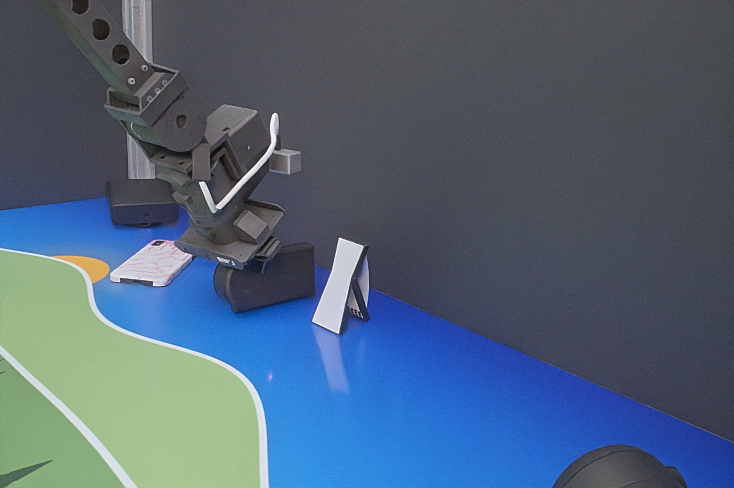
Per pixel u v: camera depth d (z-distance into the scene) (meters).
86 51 0.522
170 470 0.462
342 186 0.853
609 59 0.573
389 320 0.755
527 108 0.640
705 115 0.526
